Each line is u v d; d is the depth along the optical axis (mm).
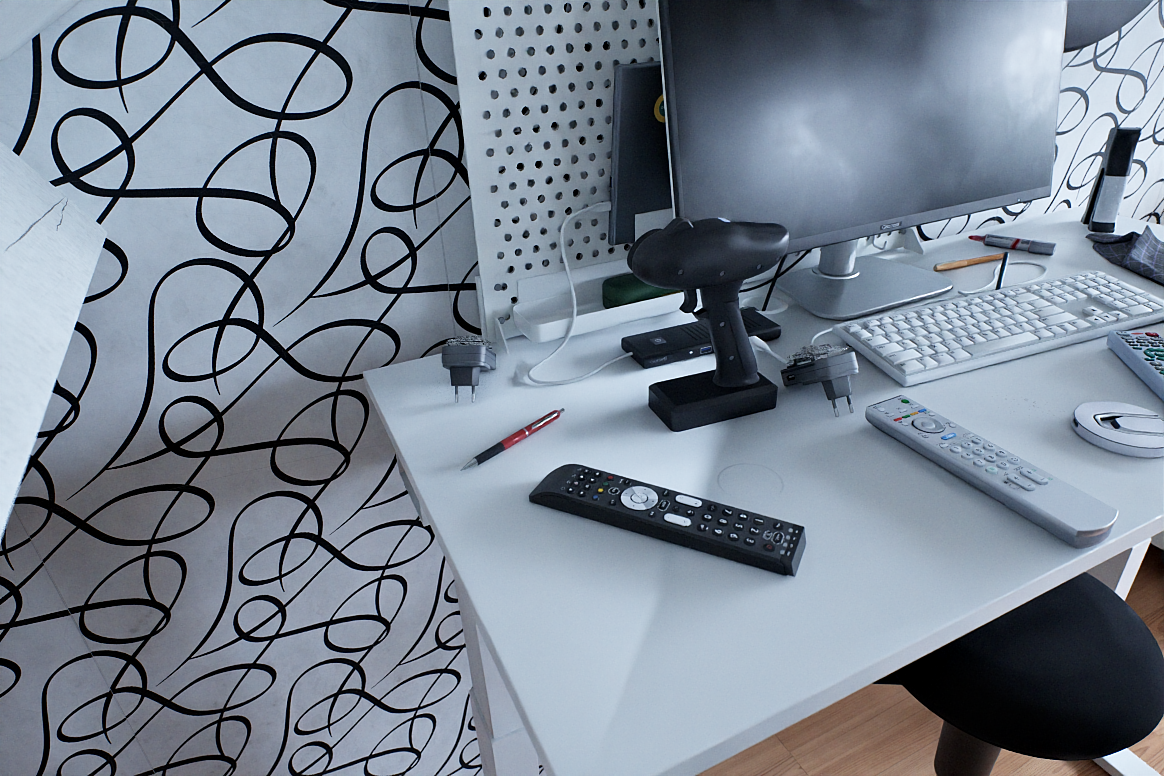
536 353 906
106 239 751
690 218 843
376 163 837
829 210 928
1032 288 957
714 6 790
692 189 835
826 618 513
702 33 792
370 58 789
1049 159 1083
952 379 808
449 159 872
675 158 816
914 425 683
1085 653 843
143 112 719
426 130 846
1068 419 727
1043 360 839
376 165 838
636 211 913
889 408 713
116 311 782
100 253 753
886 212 970
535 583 554
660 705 456
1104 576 1446
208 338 836
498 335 920
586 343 926
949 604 520
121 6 678
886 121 932
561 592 544
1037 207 1412
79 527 861
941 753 1043
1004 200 1063
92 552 880
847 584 541
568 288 948
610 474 639
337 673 1127
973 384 797
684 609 525
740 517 583
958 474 638
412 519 1068
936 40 934
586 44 887
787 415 754
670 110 800
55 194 698
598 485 625
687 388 757
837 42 870
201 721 1053
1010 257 1146
